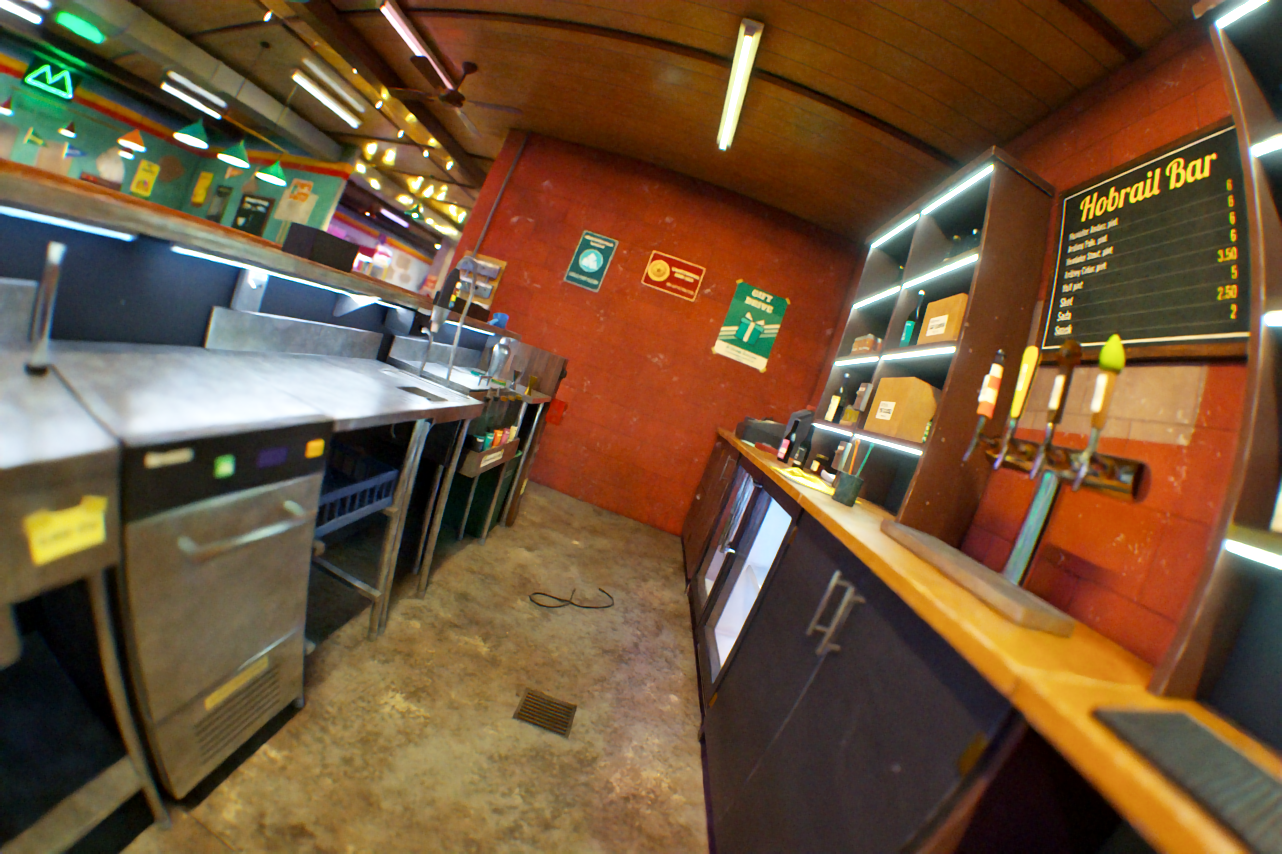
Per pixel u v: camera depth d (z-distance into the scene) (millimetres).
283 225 5097
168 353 669
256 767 657
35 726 225
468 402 1546
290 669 815
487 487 2408
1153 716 273
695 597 2405
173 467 431
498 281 3765
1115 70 853
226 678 588
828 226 3593
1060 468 802
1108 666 478
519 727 1241
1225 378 526
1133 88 781
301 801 650
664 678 1801
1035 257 1310
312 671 1049
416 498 2510
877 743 607
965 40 1204
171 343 725
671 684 1772
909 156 2182
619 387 3822
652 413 3831
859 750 640
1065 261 1160
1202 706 339
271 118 3589
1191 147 574
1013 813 390
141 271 578
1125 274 874
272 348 1081
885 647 721
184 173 4867
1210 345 565
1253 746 189
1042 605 695
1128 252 863
